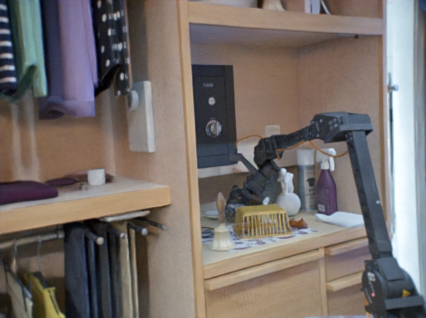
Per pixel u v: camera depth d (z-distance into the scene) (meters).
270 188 1.965
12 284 1.212
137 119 1.323
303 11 1.358
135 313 1.282
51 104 1.208
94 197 1.127
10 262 1.279
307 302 1.369
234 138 1.684
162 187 1.226
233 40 1.576
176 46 1.137
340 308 1.446
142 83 1.271
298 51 1.833
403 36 2.532
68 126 1.494
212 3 1.269
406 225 2.615
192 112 1.134
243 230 1.396
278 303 1.308
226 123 1.662
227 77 1.657
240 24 1.203
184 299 1.221
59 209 1.082
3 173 1.399
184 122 1.137
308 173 1.750
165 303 1.324
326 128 1.116
